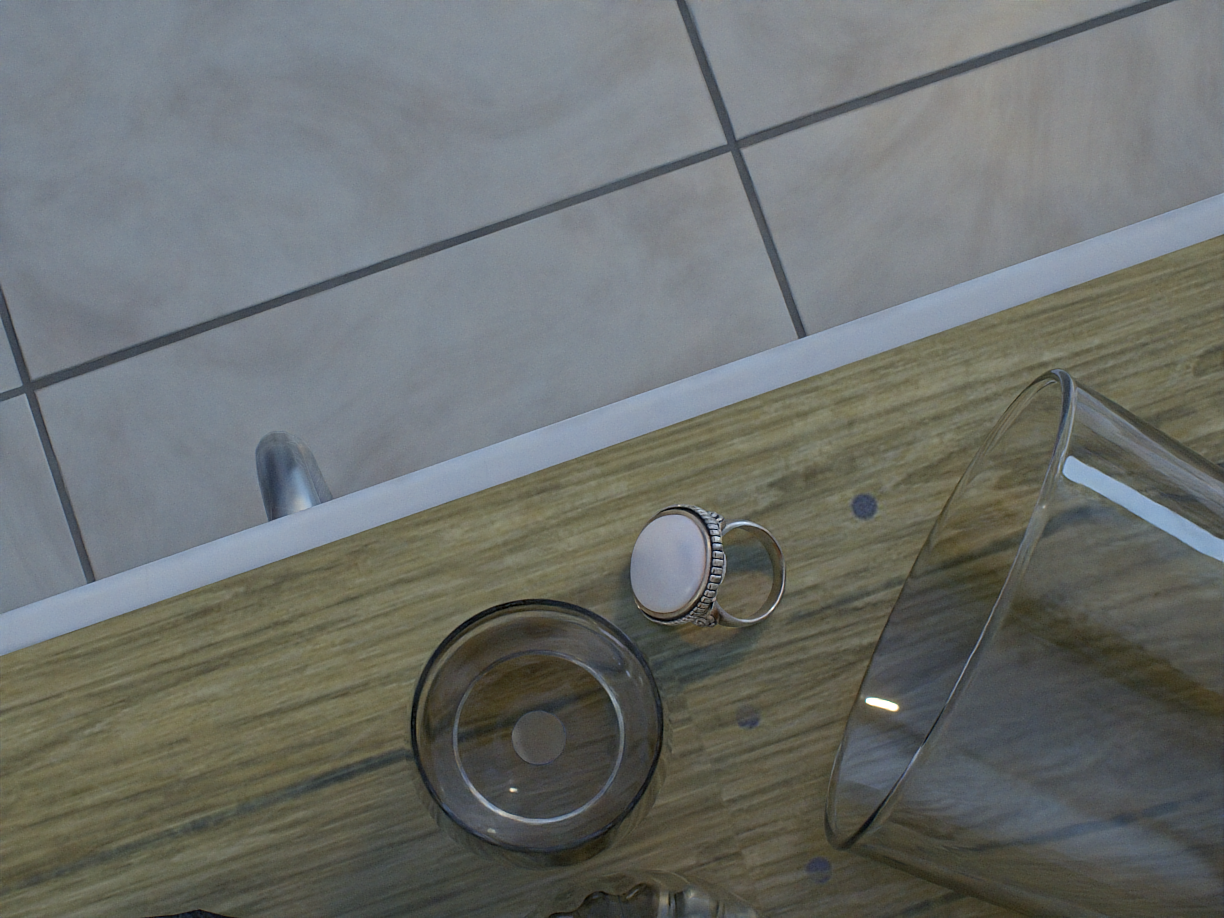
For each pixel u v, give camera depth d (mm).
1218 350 601
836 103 1426
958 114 1424
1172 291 603
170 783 594
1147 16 1429
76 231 1424
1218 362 601
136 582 600
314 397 1412
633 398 605
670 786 592
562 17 1433
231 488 1408
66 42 1436
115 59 1434
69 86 1433
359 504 602
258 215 1424
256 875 591
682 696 594
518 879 590
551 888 590
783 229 1419
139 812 593
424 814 592
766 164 1423
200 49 1434
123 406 1413
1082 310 603
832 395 601
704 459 600
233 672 596
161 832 593
